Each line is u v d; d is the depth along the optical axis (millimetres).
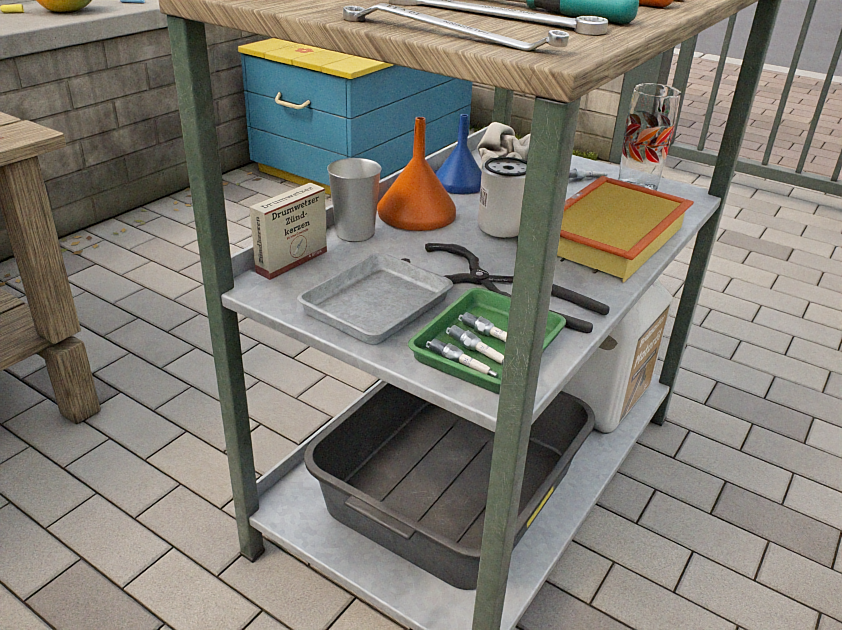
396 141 2426
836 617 1153
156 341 1695
